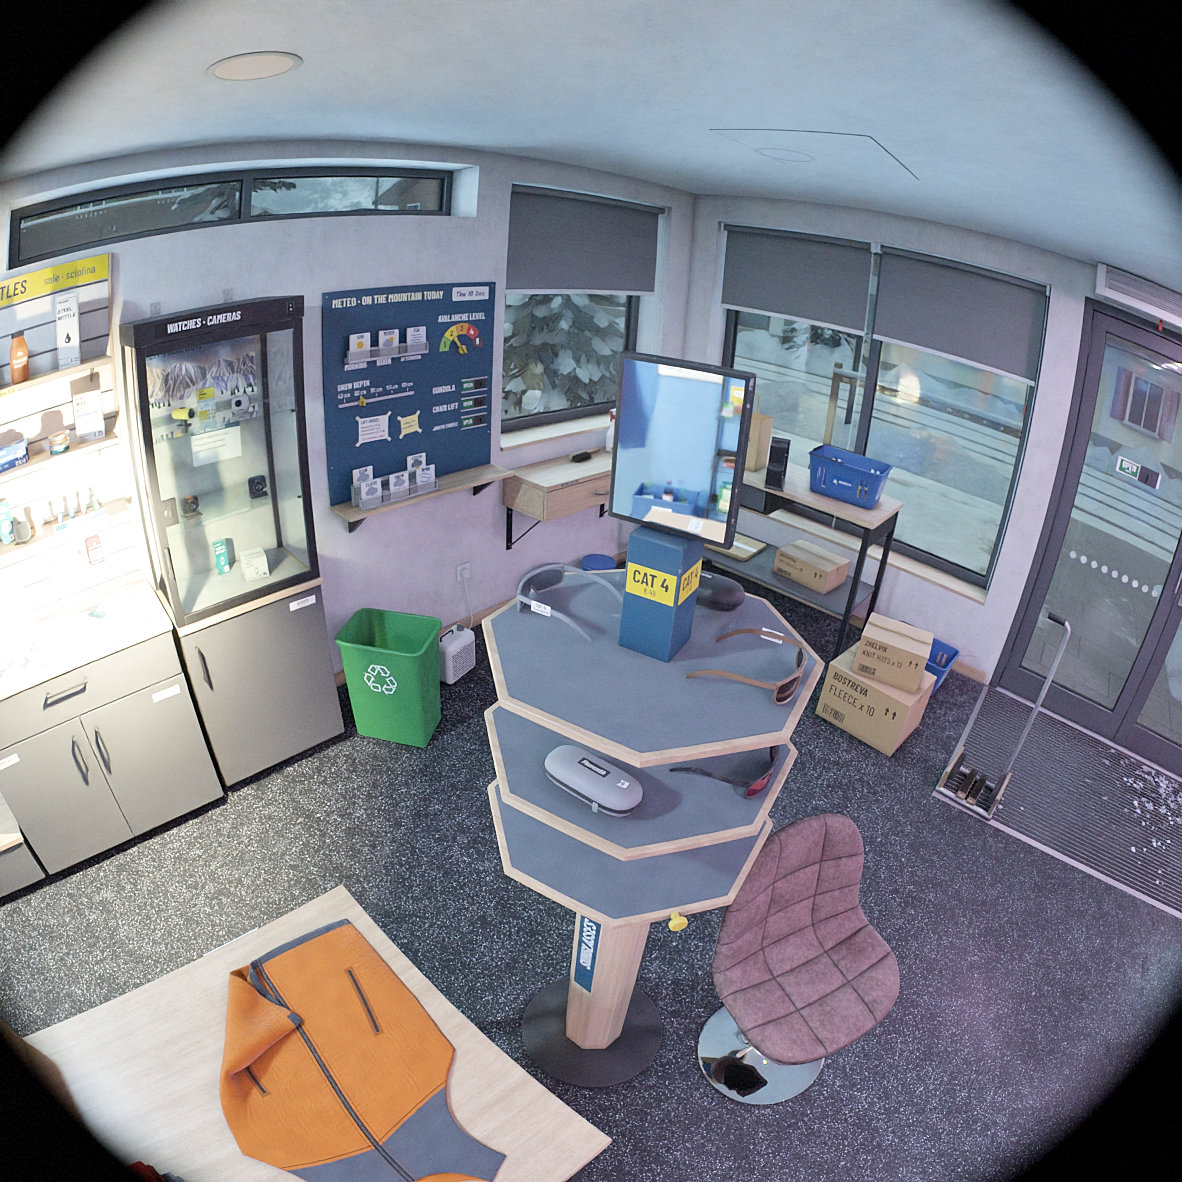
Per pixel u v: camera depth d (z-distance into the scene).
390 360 2.670
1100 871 2.022
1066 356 2.493
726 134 1.875
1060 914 1.878
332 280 2.318
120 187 1.604
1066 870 2.079
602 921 0.958
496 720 1.109
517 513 3.622
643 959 1.908
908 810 2.509
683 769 0.996
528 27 0.984
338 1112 0.765
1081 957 1.661
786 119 1.537
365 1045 0.898
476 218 2.678
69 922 1.593
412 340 2.663
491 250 2.817
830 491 3.337
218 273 1.948
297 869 2.096
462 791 2.559
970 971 1.739
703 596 1.094
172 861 1.994
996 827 2.369
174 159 1.589
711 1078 1.495
